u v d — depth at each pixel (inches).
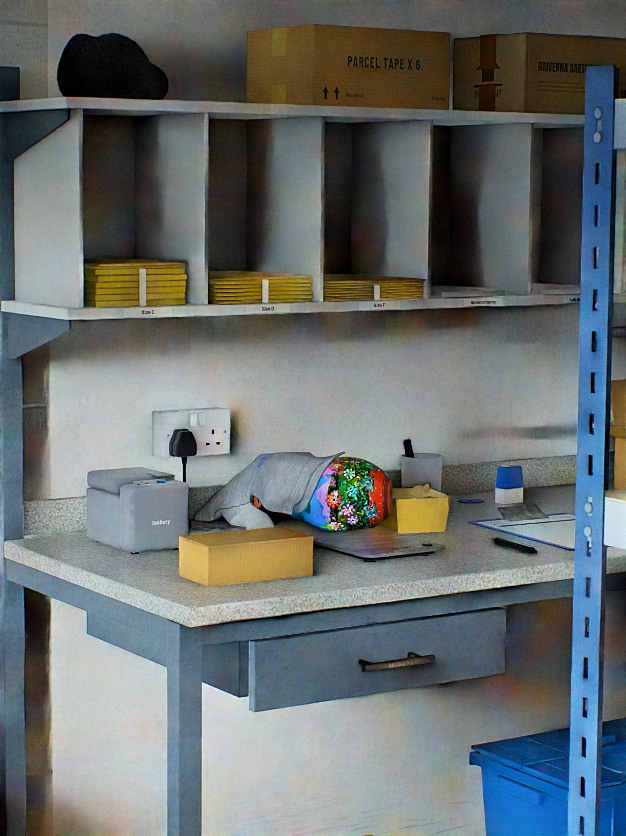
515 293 149.98
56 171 130.48
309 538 126.40
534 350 165.56
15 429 137.98
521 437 165.75
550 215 160.33
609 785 145.78
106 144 139.57
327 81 137.71
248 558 124.24
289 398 152.89
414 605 127.43
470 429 162.74
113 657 146.79
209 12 145.74
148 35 143.22
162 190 137.70
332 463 140.55
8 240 136.28
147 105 129.55
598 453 72.21
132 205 141.16
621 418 158.76
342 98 138.55
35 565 134.15
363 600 123.50
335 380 155.03
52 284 131.92
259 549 124.59
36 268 133.82
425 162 143.07
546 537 140.49
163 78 134.03
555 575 131.80
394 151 146.16
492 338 163.03
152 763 149.52
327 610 123.78
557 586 133.82
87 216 139.34
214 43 146.22
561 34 148.55
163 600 119.36
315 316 153.43
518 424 165.43
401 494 144.05
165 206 137.47
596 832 75.54
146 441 146.48
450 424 161.58
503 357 163.86
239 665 122.54
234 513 140.56
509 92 148.57
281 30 139.93
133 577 125.72
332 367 154.76
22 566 136.37
